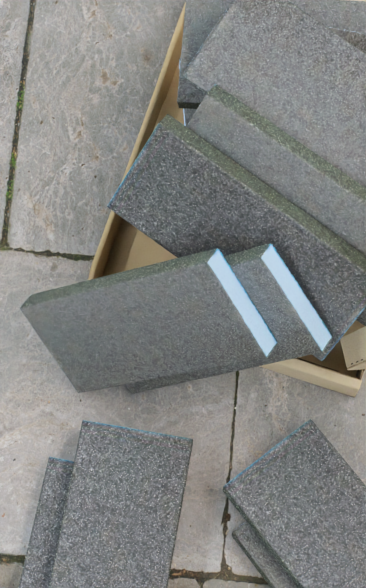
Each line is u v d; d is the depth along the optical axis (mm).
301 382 941
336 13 885
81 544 888
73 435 931
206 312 843
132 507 894
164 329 866
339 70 837
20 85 986
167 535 890
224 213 844
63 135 978
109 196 968
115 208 867
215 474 927
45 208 966
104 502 895
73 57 991
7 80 986
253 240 845
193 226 854
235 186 834
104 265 951
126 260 951
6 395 937
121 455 903
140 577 883
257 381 941
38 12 998
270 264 826
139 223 866
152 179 850
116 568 884
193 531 918
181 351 870
